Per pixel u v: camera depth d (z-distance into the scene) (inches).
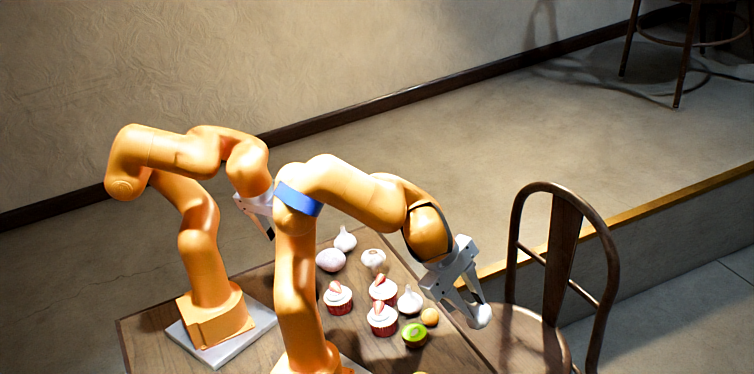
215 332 65.24
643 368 96.15
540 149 116.38
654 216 101.09
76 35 106.74
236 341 65.86
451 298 55.13
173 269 101.39
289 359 57.31
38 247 109.91
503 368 75.59
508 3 135.05
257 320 67.83
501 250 96.38
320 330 56.45
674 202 101.33
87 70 109.53
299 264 56.23
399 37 128.73
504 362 76.25
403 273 71.97
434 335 64.48
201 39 114.44
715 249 110.52
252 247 103.45
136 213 114.58
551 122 123.18
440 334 64.49
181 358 65.90
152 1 108.95
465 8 131.70
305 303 53.99
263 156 59.96
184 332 67.69
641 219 100.23
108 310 95.75
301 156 123.49
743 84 126.37
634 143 114.62
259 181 59.12
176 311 71.33
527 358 76.33
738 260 111.26
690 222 105.03
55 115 110.54
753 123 115.48
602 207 101.72
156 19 110.33
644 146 113.56
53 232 112.85
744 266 110.02
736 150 109.71
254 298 71.52
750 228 111.83
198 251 61.79
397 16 126.74
